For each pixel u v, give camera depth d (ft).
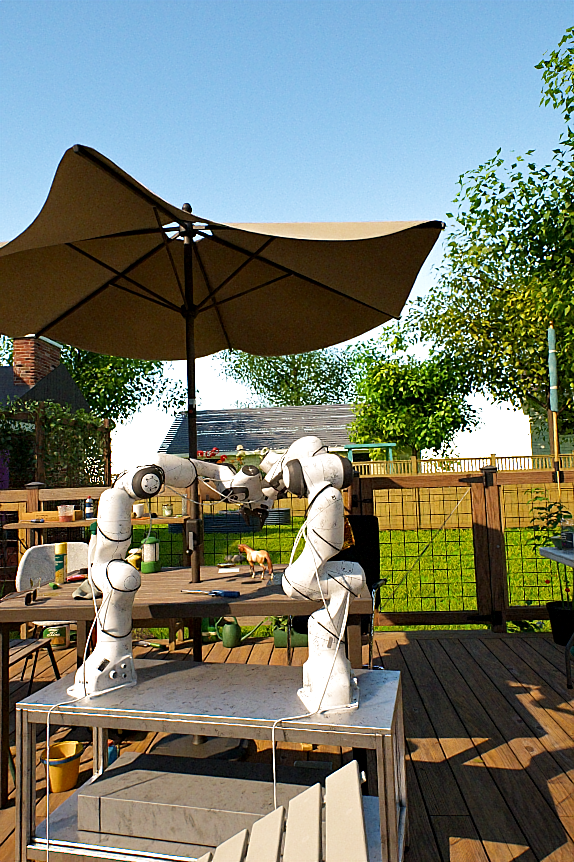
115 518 6.250
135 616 6.981
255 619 14.176
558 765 7.675
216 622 13.901
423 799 7.025
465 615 13.868
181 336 11.300
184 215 7.221
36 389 40.884
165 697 5.735
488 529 13.976
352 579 5.655
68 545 12.466
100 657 6.060
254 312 10.593
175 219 8.013
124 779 6.065
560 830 6.293
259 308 10.430
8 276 8.113
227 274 9.774
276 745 8.593
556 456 13.896
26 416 24.943
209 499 13.854
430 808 6.760
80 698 5.729
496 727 8.840
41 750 8.595
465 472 49.768
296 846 2.934
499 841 6.138
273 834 3.170
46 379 42.423
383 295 8.445
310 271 8.734
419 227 6.719
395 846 4.789
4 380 42.168
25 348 41.088
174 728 5.331
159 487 6.437
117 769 6.279
